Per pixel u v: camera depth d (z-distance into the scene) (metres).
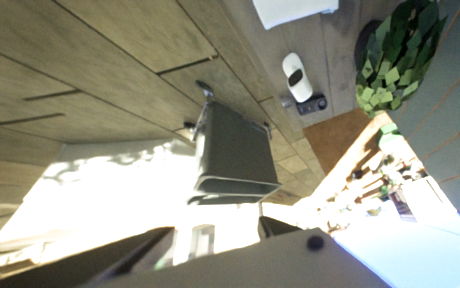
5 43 0.657
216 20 0.669
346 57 0.332
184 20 0.652
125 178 0.957
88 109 0.864
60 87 0.773
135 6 0.609
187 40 0.700
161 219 1.079
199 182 0.633
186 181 1.108
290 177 2.653
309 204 5.547
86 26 0.635
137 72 0.762
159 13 0.628
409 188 7.192
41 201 0.864
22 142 0.966
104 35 0.656
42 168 1.141
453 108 0.319
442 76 0.322
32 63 0.702
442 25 0.206
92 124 0.935
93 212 0.859
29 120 0.875
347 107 0.481
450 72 0.304
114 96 0.830
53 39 0.654
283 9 0.232
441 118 0.354
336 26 0.276
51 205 0.859
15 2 0.590
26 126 0.897
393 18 0.209
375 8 0.275
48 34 0.644
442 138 0.370
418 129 0.442
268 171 0.963
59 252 2.173
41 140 0.971
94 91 0.800
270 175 0.962
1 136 0.925
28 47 0.667
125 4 0.604
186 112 0.982
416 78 0.245
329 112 0.475
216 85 0.884
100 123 0.936
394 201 8.859
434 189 6.977
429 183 7.121
